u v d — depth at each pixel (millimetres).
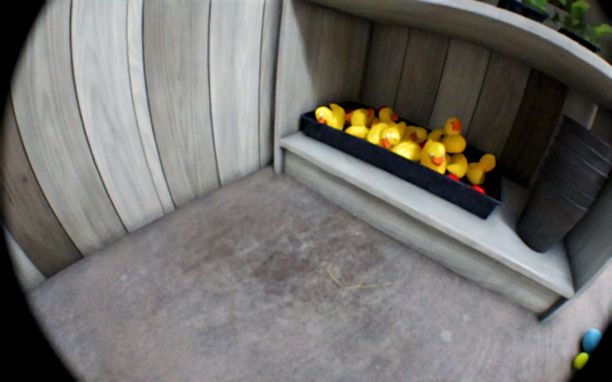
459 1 230
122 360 169
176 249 391
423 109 721
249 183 614
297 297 357
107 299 245
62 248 234
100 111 260
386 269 426
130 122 320
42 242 187
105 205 320
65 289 206
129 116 314
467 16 259
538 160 506
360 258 446
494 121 574
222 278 363
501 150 587
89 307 211
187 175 478
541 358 195
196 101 423
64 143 213
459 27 364
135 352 193
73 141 229
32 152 154
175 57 340
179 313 282
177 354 221
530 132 501
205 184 532
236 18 398
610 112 227
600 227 209
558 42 157
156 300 286
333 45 598
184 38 335
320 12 497
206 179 529
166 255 372
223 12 367
